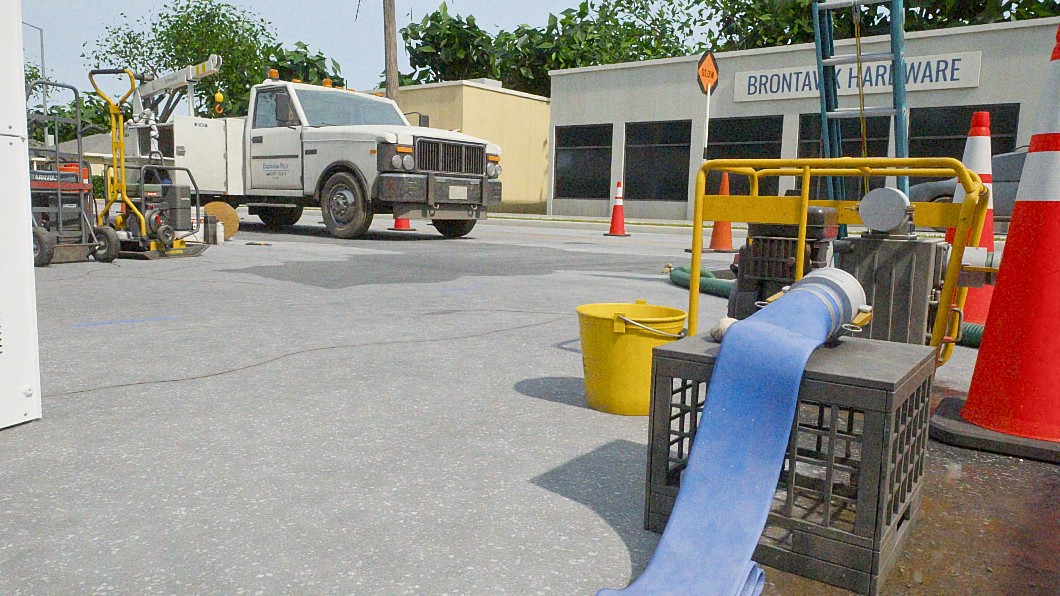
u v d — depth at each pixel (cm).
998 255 197.1
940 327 185.3
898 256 198.9
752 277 213.3
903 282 198.8
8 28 149.6
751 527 98.4
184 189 600.3
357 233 924.7
